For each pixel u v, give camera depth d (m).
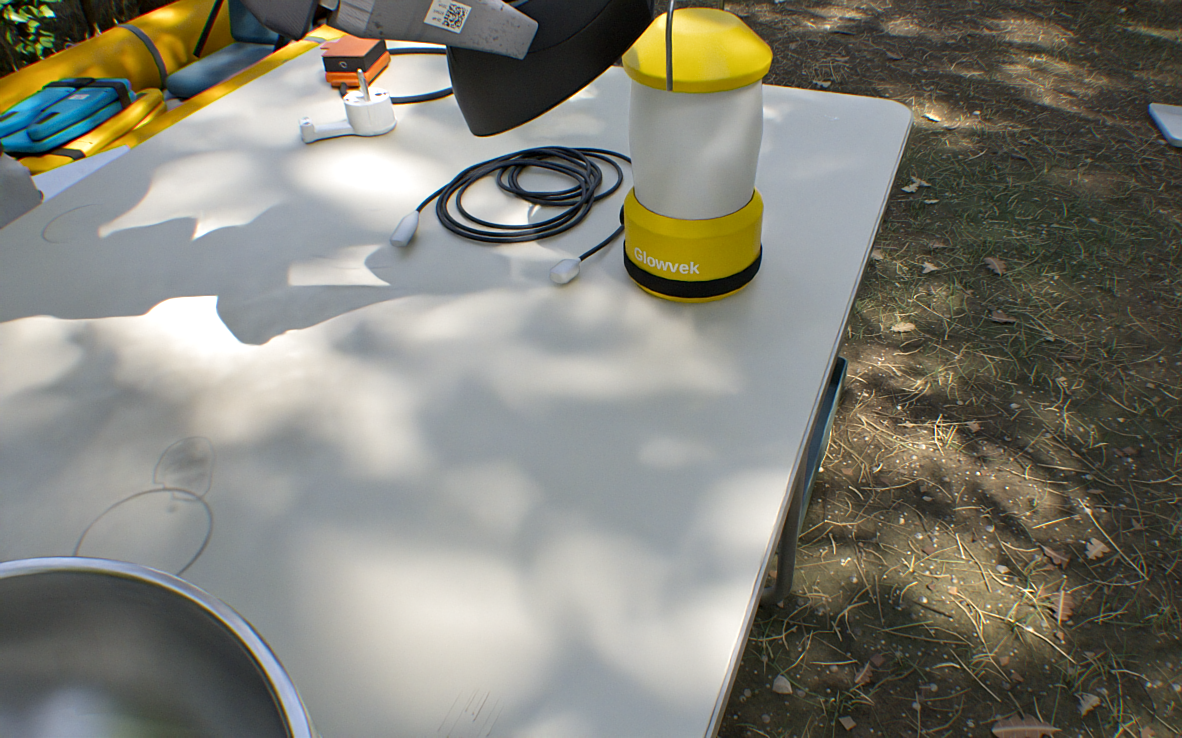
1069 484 1.315
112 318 0.497
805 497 1.206
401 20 0.299
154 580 0.246
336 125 0.685
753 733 1.016
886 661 1.087
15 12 2.753
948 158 2.195
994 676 1.066
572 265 0.510
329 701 0.307
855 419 1.437
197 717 0.269
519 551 0.358
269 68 2.081
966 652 1.095
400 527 0.369
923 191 2.060
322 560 0.356
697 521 0.368
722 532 0.363
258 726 0.257
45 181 0.980
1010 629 1.119
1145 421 1.421
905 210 1.991
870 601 1.157
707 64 0.414
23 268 0.545
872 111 0.707
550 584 0.344
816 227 0.562
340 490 0.387
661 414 0.422
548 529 0.367
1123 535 1.234
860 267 0.524
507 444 0.408
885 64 2.728
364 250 0.550
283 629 0.330
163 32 2.490
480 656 0.320
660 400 0.431
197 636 0.256
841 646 1.105
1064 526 1.251
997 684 1.058
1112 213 1.967
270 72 0.808
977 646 1.101
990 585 1.173
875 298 1.715
